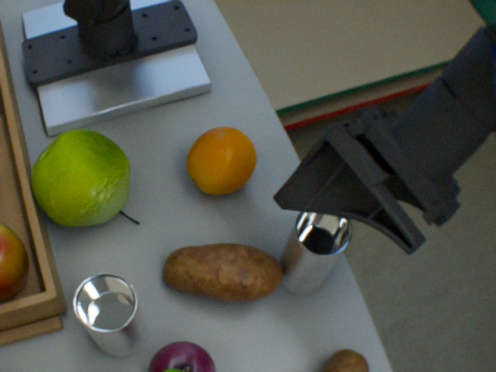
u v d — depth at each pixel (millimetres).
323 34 1413
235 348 497
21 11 714
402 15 1440
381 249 1459
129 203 573
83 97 616
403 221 337
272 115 611
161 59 634
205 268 482
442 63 1358
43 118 609
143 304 523
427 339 1326
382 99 1432
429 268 1419
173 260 504
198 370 439
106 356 502
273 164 583
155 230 557
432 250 1442
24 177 525
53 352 506
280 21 1440
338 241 466
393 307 1379
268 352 493
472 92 309
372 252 1457
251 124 607
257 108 617
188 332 508
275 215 556
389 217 356
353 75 1345
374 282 1417
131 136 610
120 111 614
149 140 606
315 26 1427
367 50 1382
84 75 631
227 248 494
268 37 1415
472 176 1539
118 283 443
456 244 1443
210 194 572
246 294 478
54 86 626
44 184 502
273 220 554
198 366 440
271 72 1361
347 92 1336
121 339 438
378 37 1402
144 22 650
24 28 675
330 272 524
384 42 1393
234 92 629
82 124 614
